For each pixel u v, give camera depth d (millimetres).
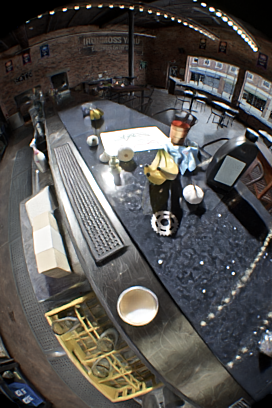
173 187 407
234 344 170
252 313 206
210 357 171
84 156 491
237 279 262
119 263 307
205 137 2736
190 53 3395
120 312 232
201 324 216
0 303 908
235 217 355
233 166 326
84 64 4323
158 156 438
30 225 586
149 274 294
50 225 455
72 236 324
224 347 172
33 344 742
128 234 344
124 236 341
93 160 475
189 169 436
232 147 284
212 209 369
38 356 664
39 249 393
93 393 482
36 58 2277
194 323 219
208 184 420
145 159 476
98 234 330
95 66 4766
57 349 775
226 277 268
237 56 1706
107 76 5673
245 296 236
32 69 2795
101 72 5331
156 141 547
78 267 498
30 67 2588
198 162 453
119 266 303
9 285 1067
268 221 348
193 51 3151
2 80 1987
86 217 354
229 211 366
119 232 346
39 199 664
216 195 397
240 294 241
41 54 2213
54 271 394
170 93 5763
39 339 801
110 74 5712
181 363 174
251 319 198
